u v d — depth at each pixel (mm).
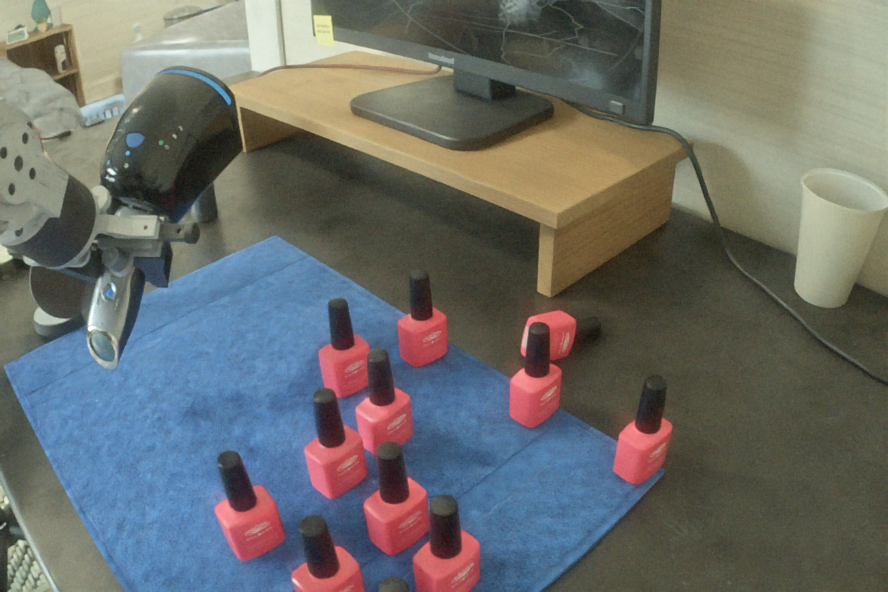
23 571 1154
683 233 720
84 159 962
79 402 507
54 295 566
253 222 760
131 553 389
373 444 458
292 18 1180
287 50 1231
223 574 382
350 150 923
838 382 514
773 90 644
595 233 639
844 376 520
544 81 633
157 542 398
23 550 1206
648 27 527
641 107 566
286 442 477
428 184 826
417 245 707
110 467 450
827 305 598
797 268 614
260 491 394
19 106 1893
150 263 417
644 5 520
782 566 376
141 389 522
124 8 3764
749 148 693
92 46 3716
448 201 788
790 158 662
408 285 647
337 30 836
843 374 522
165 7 3964
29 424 488
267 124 941
